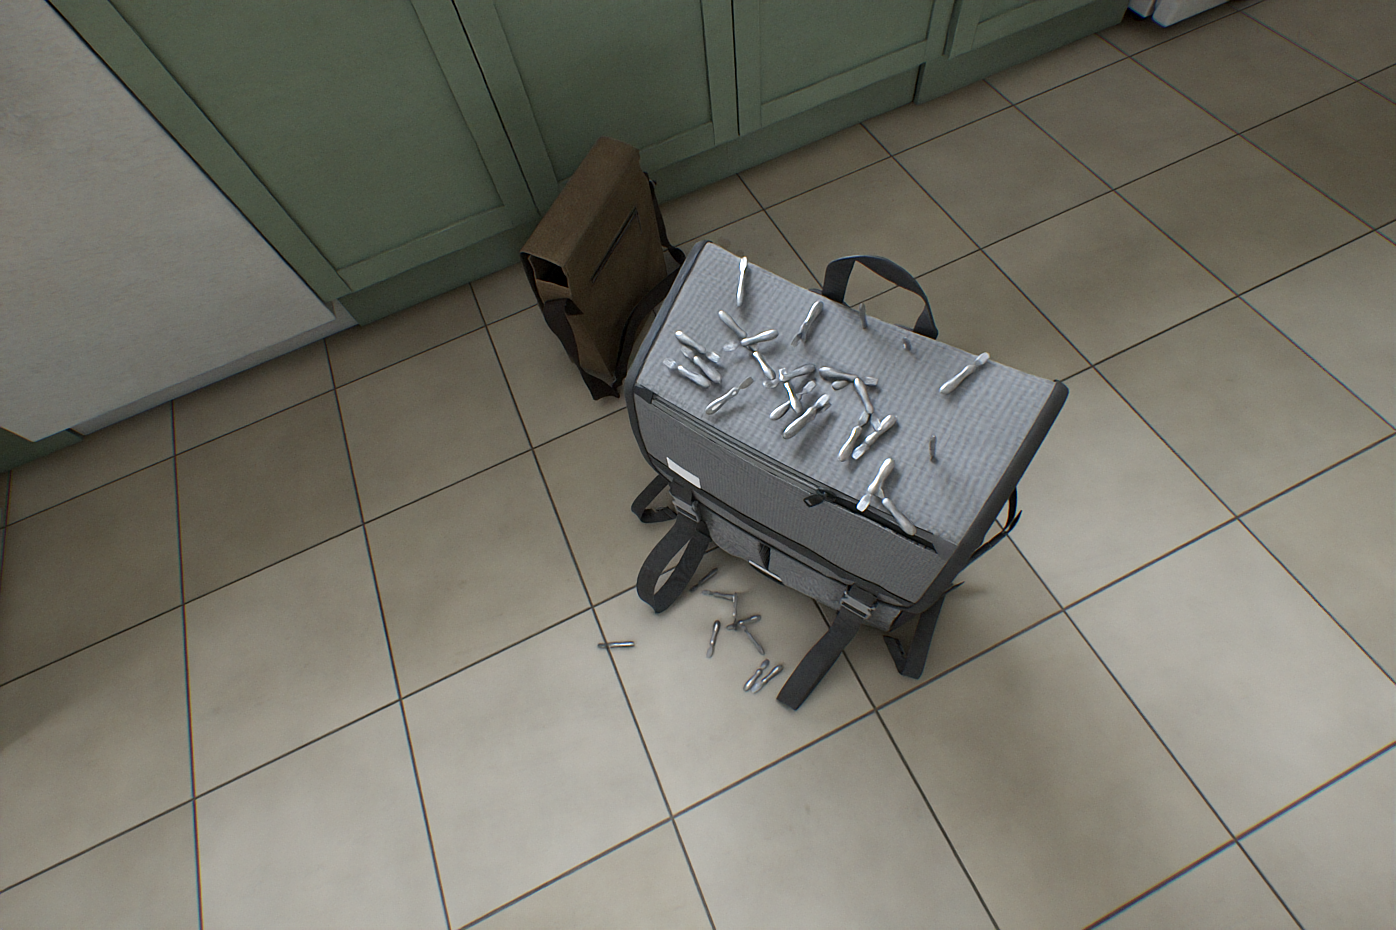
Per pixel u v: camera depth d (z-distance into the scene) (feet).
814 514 2.199
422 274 4.604
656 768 3.185
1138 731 3.054
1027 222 4.564
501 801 3.185
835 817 3.014
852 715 3.208
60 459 4.441
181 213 3.399
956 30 4.526
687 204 4.984
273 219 3.636
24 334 3.544
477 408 4.292
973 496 1.957
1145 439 3.726
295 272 3.949
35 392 3.828
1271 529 3.422
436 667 3.523
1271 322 3.999
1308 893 2.719
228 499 4.155
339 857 3.142
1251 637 3.192
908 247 4.566
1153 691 3.125
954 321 4.236
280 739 3.428
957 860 2.892
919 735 3.138
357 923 3.008
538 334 4.533
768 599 3.515
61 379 3.832
